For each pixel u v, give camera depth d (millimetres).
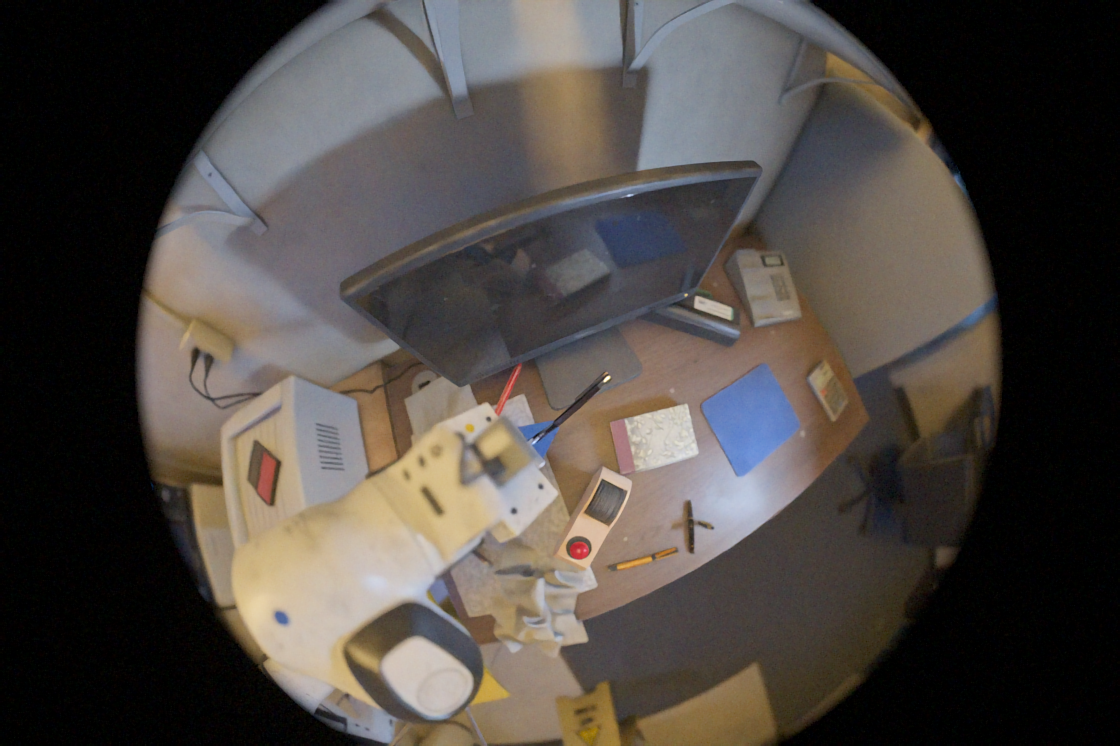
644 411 569
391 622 93
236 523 290
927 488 464
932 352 851
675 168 235
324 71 121
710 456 529
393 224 370
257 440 393
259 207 202
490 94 255
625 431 534
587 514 423
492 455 166
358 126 211
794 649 732
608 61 251
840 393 538
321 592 76
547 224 235
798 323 630
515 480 231
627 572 455
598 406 577
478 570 459
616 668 841
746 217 738
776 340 615
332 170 239
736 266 637
